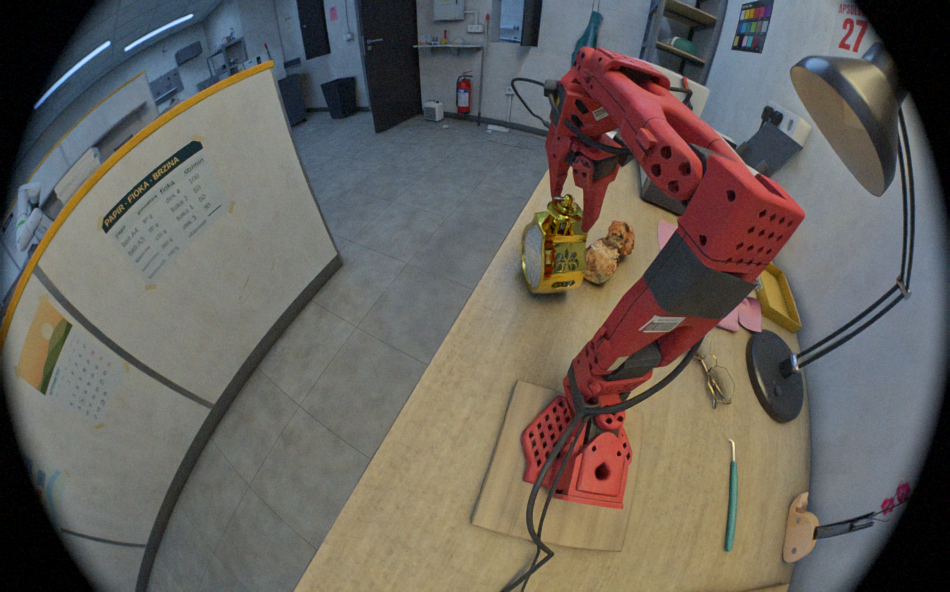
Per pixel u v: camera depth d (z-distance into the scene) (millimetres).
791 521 124
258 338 1037
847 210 188
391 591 155
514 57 2104
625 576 157
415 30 2171
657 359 150
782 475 179
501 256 400
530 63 2096
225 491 692
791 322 309
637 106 98
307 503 749
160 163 408
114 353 372
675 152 83
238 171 695
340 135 2694
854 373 143
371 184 1965
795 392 233
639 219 479
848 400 141
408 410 267
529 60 2075
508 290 363
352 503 205
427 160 2199
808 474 161
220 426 861
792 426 218
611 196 521
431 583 164
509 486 211
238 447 825
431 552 183
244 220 801
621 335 127
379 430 956
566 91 164
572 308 348
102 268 305
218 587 387
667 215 499
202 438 772
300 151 2497
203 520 572
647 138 90
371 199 1838
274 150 796
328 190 1936
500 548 187
